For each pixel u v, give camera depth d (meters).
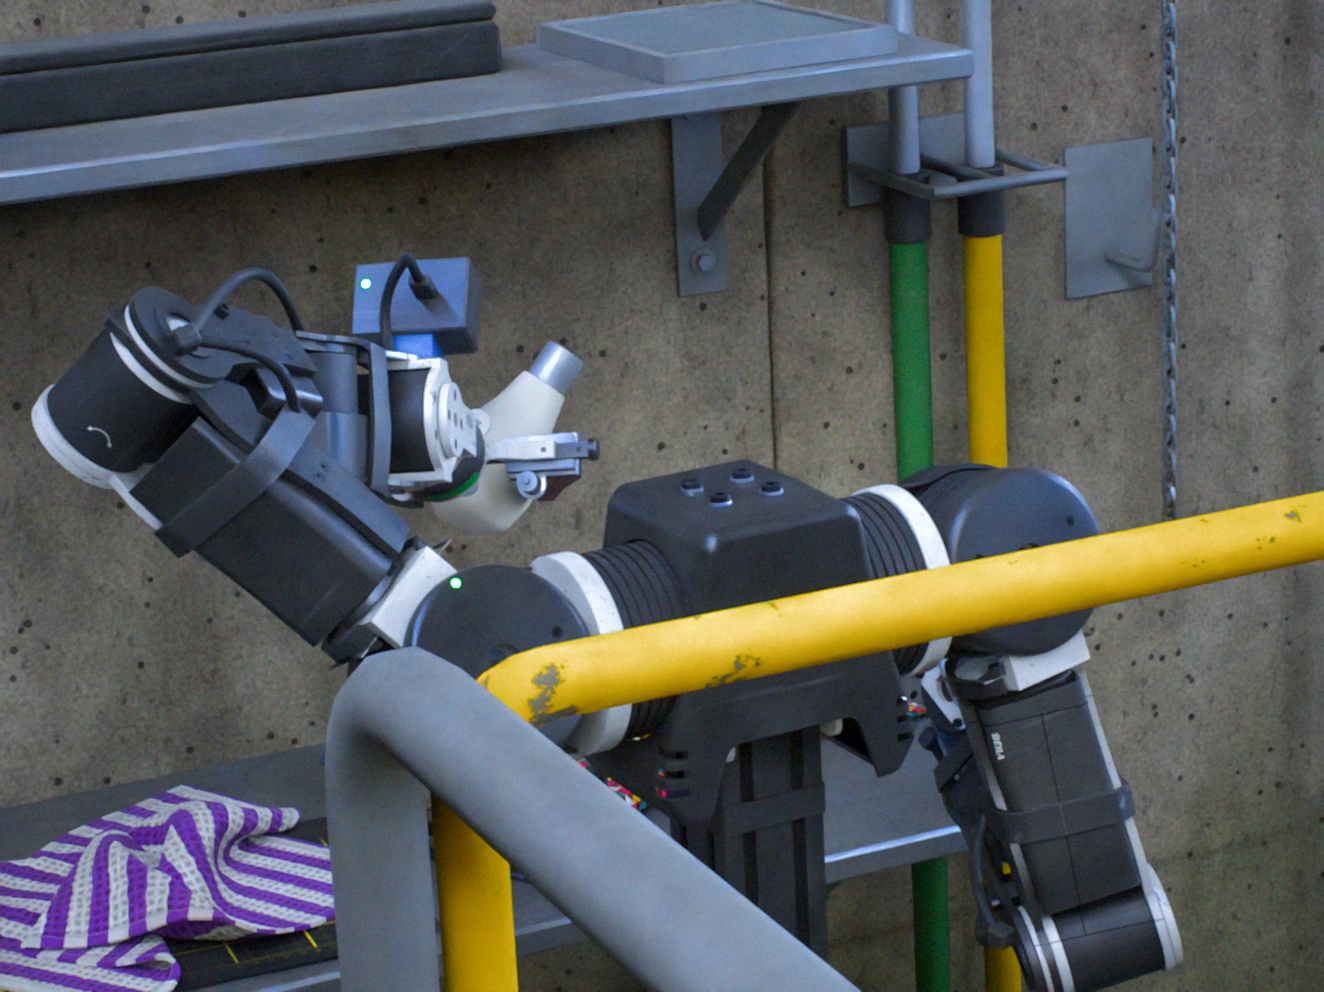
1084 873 1.705
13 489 2.167
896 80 2.102
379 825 0.957
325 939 1.974
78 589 2.205
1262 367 2.583
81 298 2.154
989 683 1.690
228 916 2.007
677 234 2.325
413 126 1.967
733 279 2.360
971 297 2.366
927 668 1.671
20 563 2.182
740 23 2.176
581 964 2.452
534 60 2.168
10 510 2.170
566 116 2.009
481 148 2.249
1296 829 2.719
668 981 0.730
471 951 0.987
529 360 2.306
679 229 2.325
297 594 1.532
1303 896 2.741
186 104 2.032
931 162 2.359
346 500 1.536
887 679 1.633
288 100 2.061
